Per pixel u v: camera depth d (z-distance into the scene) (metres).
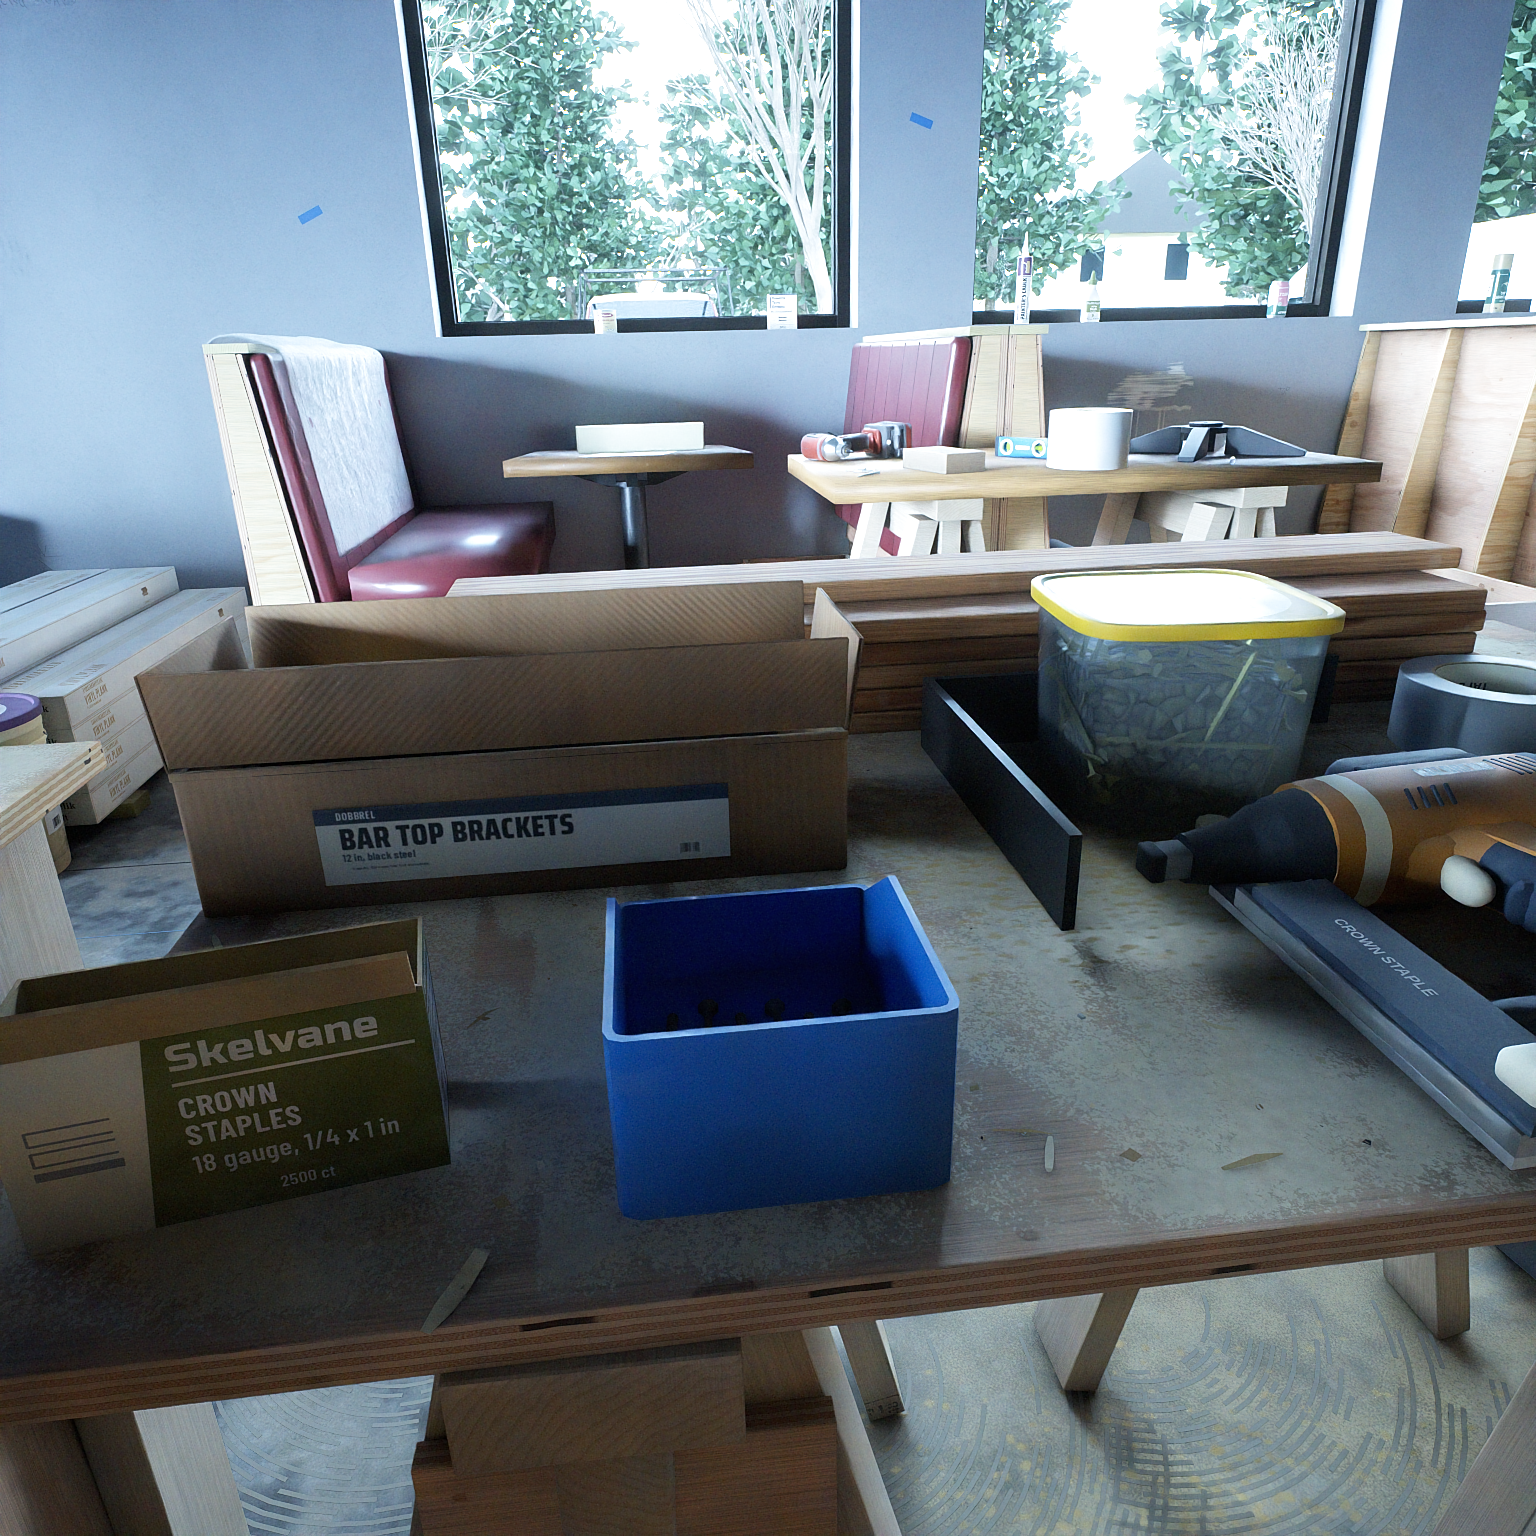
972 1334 1.174
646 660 0.505
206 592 3.415
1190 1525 0.978
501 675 0.500
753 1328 0.319
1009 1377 1.124
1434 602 0.780
